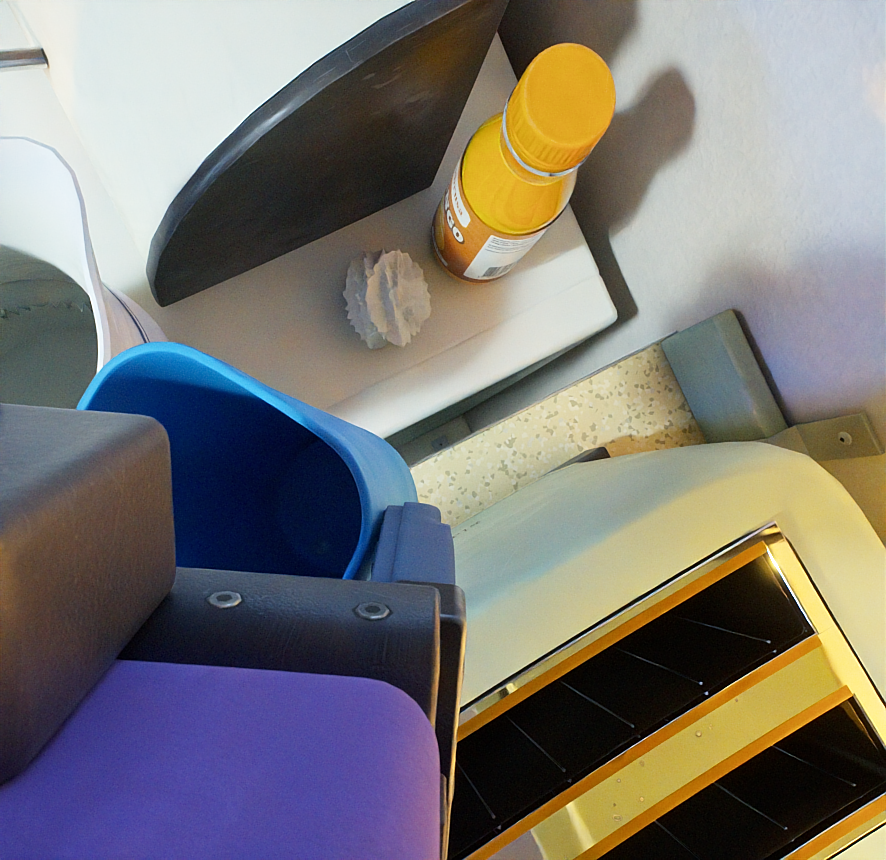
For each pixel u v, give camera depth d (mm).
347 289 433
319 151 345
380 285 426
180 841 53
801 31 325
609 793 262
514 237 384
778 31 334
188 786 58
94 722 65
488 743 325
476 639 257
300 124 314
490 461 458
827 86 324
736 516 271
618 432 470
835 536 276
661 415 474
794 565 273
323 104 308
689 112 396
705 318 453
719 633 309
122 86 344
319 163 356
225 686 70
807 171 349
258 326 450
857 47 308
